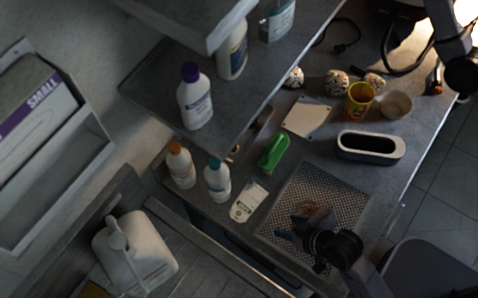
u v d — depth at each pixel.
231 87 0.955
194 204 1.320
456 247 2.112
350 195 1.304
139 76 0.975
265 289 1.189
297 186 1.326
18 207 0.845
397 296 1.779
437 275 1.810
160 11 0.610
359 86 1.362
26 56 0.672
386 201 1.300
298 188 1.321
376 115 1.433
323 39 1.584
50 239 1.032
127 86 0.955
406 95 1.408
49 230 1.008
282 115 1.448
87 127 0.908
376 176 1.337
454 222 2.167
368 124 1.419
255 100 0.937
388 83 1.487
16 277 0.987
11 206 0.841
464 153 2.332
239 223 1.288
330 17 1.037
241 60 0.933
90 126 0.881
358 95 1.400
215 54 0.902
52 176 0.872
